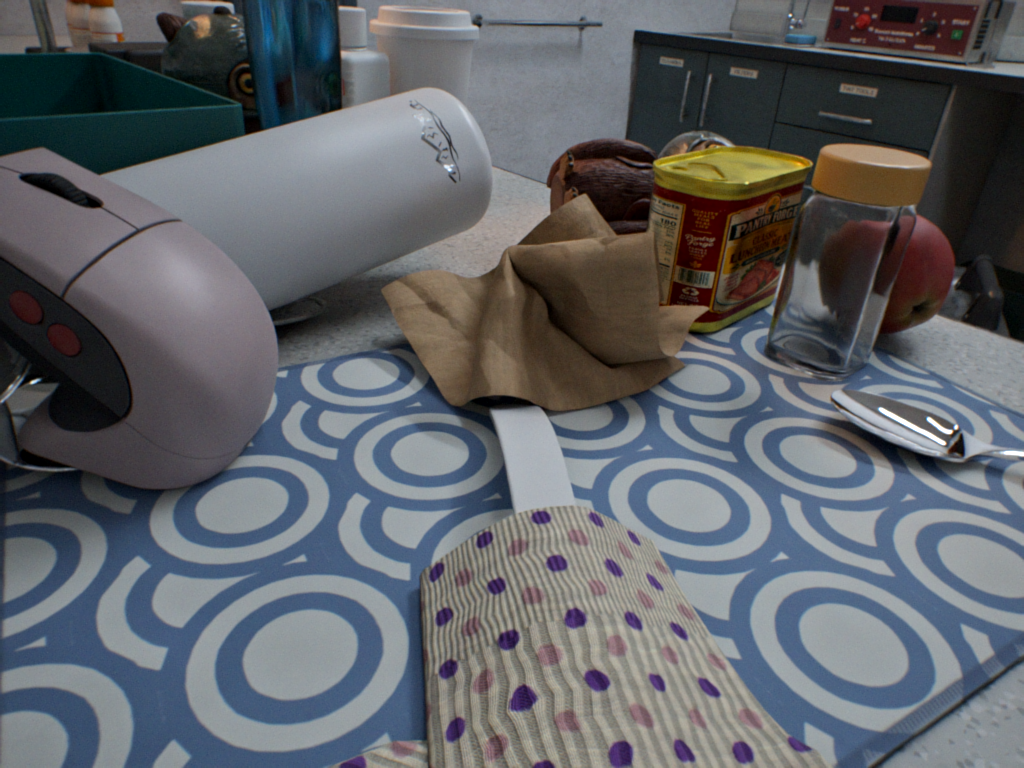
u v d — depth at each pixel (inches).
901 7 82.38
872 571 9.42
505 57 91.18
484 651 7.23
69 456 9.67
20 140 12.72
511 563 7.91
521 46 92.11
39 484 9.96
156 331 8.72
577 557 7.91
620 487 10.67
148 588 8.45
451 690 7.08
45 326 8.71
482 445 11.41
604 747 6.24
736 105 96.37
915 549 9.85
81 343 8.73
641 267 11.71
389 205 14.27
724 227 14.30
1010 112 92.07
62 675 7.38
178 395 8.99
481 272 18.32
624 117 110.14
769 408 12.95
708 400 13.07
